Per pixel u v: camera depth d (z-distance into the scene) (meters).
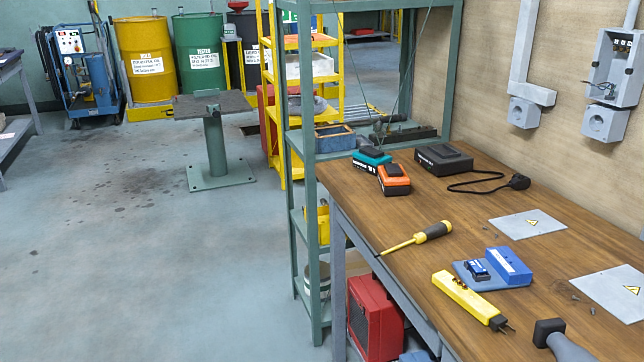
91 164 3.911
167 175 3.657
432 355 1.318
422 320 1.034
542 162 1.331
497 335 0.808
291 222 2.101
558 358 0.719
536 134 1.336
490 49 1.466
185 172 3.701
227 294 2.306
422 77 1.891
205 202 3.217
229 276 2.439
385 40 9.666
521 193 1.294
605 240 1.068
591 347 0.778
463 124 1.671
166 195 3.334
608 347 0.777
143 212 3.110
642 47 0.960
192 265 2.539
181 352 1.966
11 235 2.886
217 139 3.452
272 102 3.590
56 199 3.326
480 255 1.028
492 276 0.940
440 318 0.864
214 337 2.040
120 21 4.735
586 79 1.145
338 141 1.659
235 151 4.091
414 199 1.279
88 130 4.751
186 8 5.458
